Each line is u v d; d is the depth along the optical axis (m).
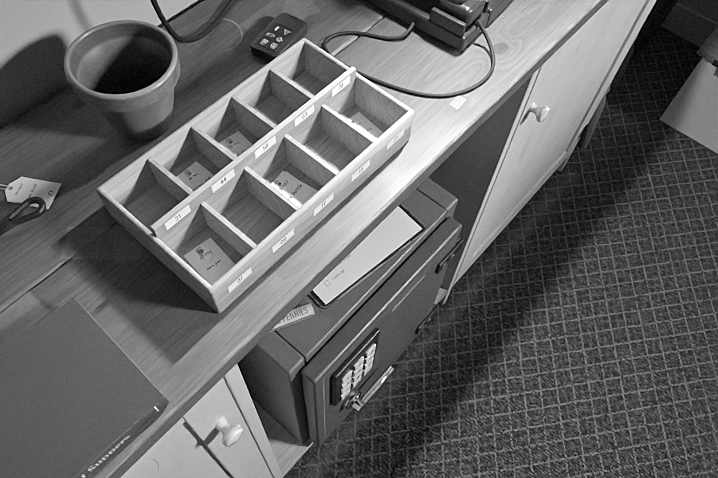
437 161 0.713
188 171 0.672
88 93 0.602
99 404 0.530
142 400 0.533
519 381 1.501
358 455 1.398
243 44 0.783
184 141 0.659
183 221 0.599
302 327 0.922
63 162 0.679
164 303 0.599
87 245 0.632
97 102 0.609
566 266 1.670
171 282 0.611
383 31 0.806
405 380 1.491
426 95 0.747
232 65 0.764
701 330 1.590
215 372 0.569
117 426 0.521
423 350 1.531
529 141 1.197
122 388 0.538
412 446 1.413
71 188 0.662
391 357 1.318
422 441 1.419
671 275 1.669
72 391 0.535
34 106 0.733
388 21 0.816
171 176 0.619
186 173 0.672
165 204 0.651
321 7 0.825
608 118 1.948
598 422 1.459
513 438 1.431
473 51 0.794
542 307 1.605
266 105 0.727
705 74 1.753
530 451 1.418
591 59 1.184
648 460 1.419
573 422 1.456
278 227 0.591
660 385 1.511
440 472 1.387
